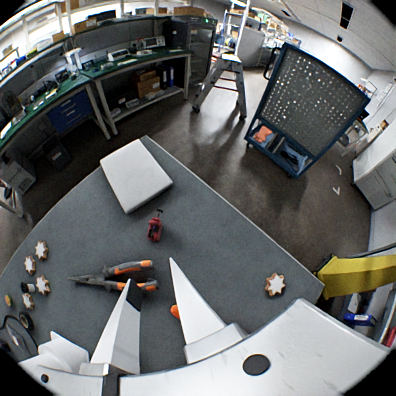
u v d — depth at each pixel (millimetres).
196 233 326
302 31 3519
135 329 69
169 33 1282
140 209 338
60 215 296
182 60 1557
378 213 1176
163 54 1112
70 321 167
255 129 1561
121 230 308
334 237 1141
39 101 641
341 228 1199
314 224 1200
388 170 881
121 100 1408
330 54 3473
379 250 604
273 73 807
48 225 274
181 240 315
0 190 885
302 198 1332
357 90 434
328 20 1241
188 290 76
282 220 1195
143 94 1595
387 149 846
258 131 1554
